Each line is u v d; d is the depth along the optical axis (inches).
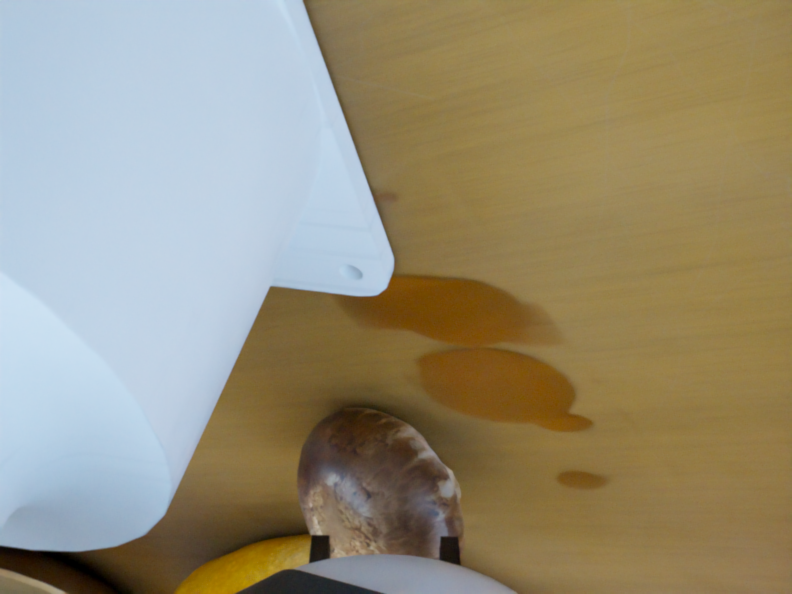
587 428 11.88
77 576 18.86
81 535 9.34
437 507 11.99
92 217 7.06
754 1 7.60
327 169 9.68
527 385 11.58
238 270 8.30
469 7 8.30
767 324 9.88
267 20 8.39
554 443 12.28
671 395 11.03
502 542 14.33
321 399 13.06
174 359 7.66
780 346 10.04
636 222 9.42
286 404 13.38
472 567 15.11
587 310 10.45
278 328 12.21
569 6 8.04
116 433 7.75
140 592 19.59
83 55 7.23
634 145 8.81
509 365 11.41
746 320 9.92
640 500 12.62
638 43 8.10
